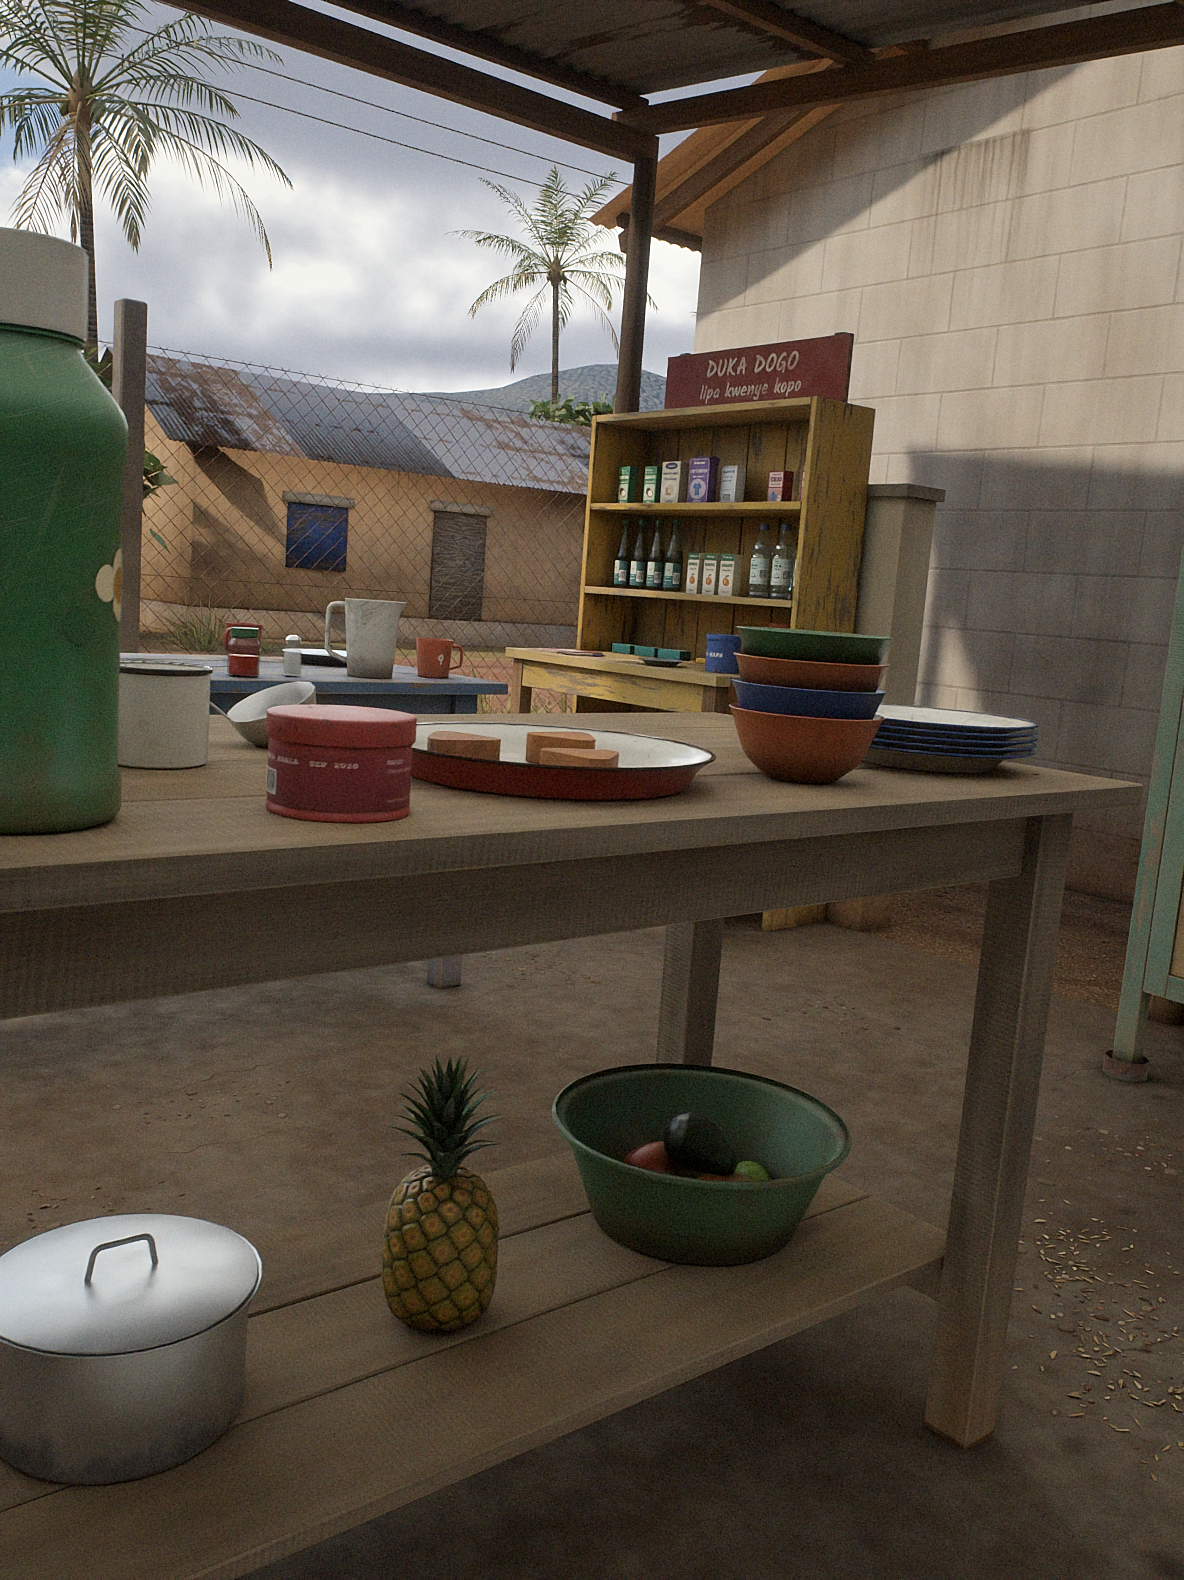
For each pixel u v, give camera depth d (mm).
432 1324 1296
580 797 1051
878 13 3719
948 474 5212
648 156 4742
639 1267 1476
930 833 1331
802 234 5746
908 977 3527
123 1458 1065
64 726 778
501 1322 1346
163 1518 1037
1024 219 4910
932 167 5215
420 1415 1188
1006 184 4963
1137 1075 2834
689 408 4082
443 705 3031
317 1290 1382
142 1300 1106
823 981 3431
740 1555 1345
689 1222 1455
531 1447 1181
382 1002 3006
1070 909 4536
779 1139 1687
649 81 4607
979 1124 1505
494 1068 2647
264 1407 1183
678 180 5962
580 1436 1516
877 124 5413
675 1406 1585
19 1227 1892
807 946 3773
